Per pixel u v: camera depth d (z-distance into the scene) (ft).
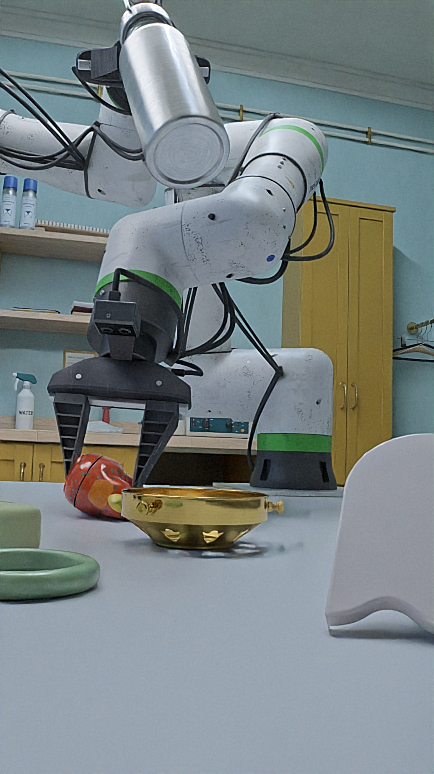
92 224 9.762
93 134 3.058
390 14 9.364
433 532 0.829
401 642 0.750
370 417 9.673
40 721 0.495
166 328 2.368
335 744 0.474
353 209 9.883
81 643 0.705
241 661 0.665
